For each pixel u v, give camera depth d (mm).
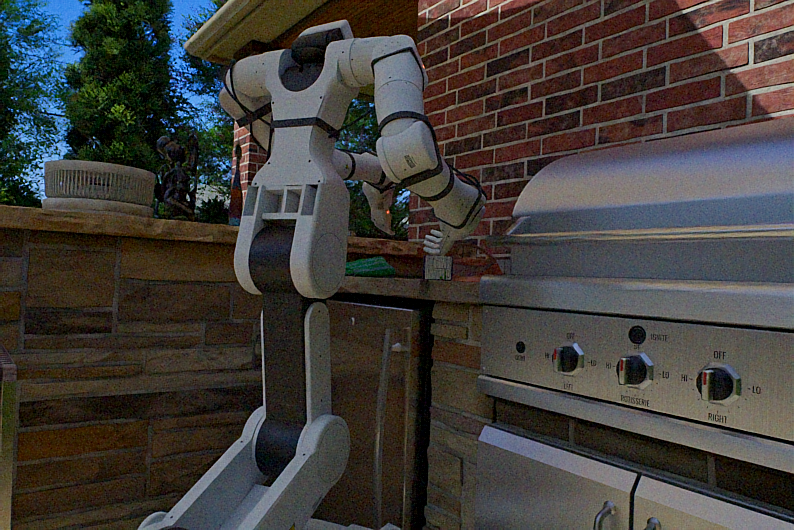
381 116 1102
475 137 2624
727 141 1077
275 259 1242
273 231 1284
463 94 2700
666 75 1914
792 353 834
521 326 1240
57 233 1721
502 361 1279
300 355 1281
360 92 5993
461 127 2702
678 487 976
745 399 880
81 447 1759
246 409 2063
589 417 1085
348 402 1772
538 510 1182
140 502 1863
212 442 1990
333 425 1310
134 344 1841
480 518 1310
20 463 1676
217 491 1227
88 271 1771
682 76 1868
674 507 961
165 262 1891
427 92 2919
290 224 1343
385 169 1074
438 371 1520
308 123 1293
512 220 1373
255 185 1332
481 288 1324
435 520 1501
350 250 2240
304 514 1220
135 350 1851
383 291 1691
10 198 7390
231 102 1475
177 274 1913
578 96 2185
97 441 1787
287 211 1296
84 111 7989
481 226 2567
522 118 2404
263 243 1267
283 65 1374
